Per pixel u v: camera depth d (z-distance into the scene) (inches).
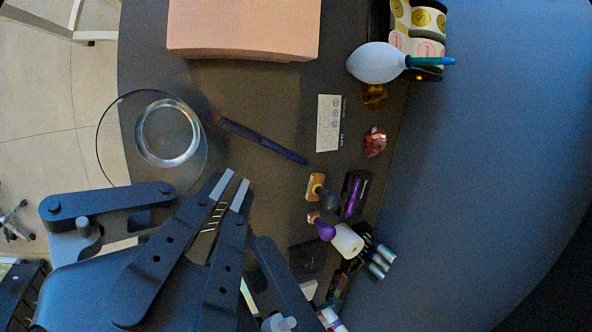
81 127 24.71
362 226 15.27
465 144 9.10
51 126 20.33
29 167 18.62
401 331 13.14
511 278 5.93
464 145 9.17
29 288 14.44
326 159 11.51
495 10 5.15
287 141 9.89
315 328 2.45
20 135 15.49
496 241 7.22
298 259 13.24
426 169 11.92
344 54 9.32
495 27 5.59
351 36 9.04
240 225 3.49
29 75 13.34
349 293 20.81
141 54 5.34
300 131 10.00
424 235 12.14
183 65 6.35
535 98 4.78
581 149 2.85
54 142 21.68
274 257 3.35
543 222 4.74
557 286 2.63
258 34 5.11
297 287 3.06
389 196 15.29
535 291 4.17
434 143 11.15
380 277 13.08
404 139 13.45
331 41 8.70
